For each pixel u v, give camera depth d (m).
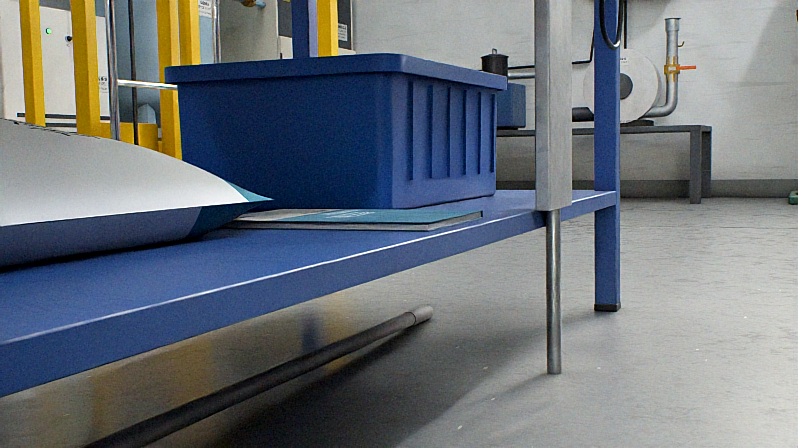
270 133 1.251
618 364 1.297
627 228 3.437
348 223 0.949
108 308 0.492
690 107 5.364
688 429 0.996
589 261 2.467
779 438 0.962
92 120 2.532
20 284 0.592
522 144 5.774
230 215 0.891
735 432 0.984
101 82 4.225
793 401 1.099
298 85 1.227
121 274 0.631
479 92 1.499
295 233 0.925
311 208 1.237
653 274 2.196
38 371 0.430
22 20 3.463
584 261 2.469
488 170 1.560
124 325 0.482
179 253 0.758
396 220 0.946
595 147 1.699
